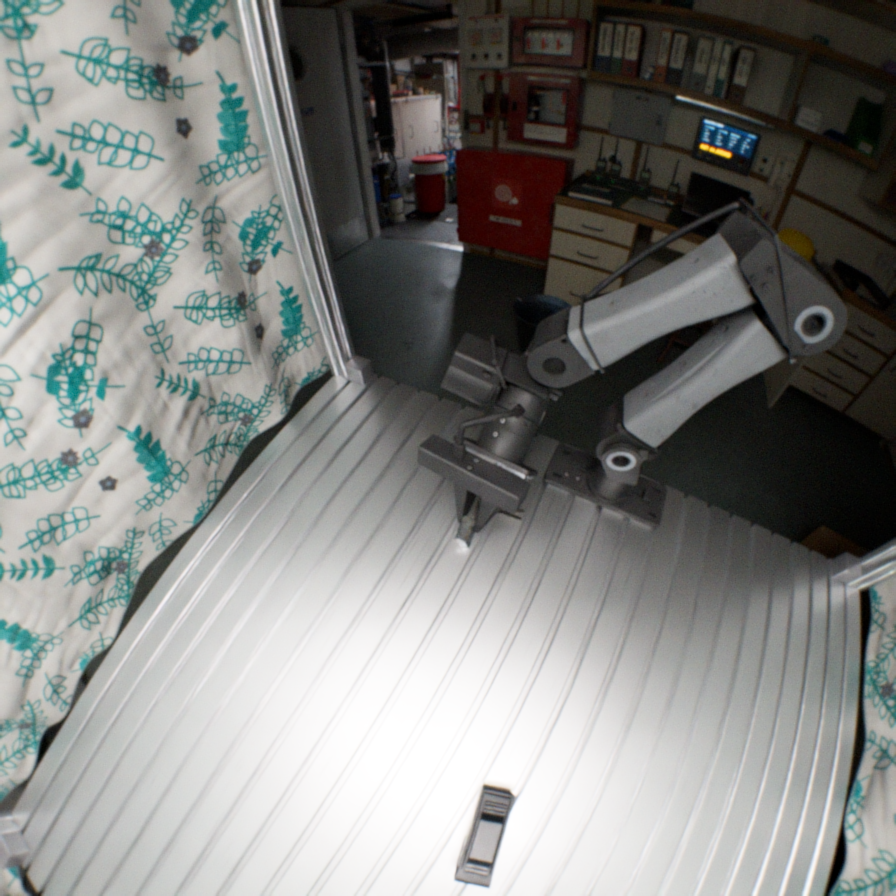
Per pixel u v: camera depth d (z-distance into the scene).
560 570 0.465
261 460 0.587
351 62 1.733
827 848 0.182
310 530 0.522
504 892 0.239
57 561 0.311
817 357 1.419
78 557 0.345
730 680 0.352
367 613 0.441
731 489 1.365
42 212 0.183
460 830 0.283
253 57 0.253
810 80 0.752
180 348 0.417
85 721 0.315
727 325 0.282
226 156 0.337
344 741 0.346
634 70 1.081
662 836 0.252
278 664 0.398
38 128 0.142
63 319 0.245
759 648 0.369
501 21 1.200
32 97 0.123
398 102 2.698
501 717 0.362
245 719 0.353
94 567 0.372
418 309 2.173
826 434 1.524
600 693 0.378
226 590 0.454
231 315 0.456
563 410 1.651
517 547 0.500
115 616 0.403
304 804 0.297
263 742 0.338
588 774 0.312
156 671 0.376
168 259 0.341
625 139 1.519
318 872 0.246
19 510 0.260
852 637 0.343
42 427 0.266
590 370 0.353
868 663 0.308
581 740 0.346
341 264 2.644
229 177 0.359
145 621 0.418
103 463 0.349
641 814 0.273
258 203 0.412
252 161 0.366
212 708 0.357
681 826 0.255
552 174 1.719
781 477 1.382
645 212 1.383
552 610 0.435
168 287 0.362
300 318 0.591
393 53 2.326
